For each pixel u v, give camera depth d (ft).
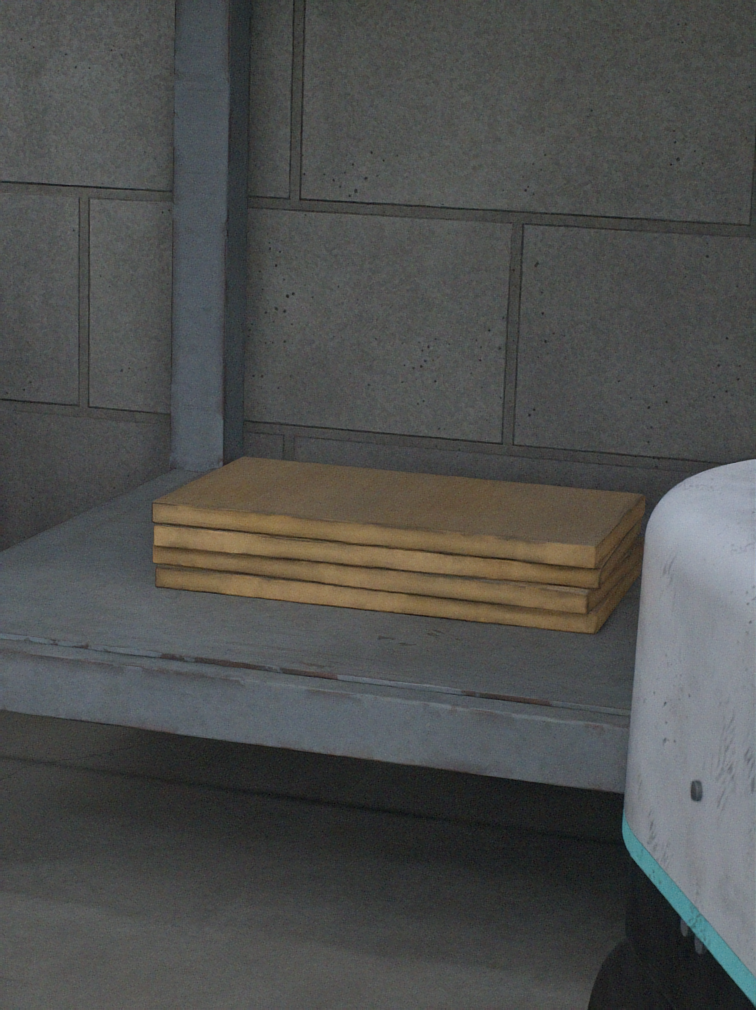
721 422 5.978
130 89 6.297
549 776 4.033
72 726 5.714
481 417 6.181
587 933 4.516
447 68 6.008
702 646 2.626
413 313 6.179
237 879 4.738
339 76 6.104
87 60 6.319
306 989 4.213
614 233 5.962
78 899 4.604
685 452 6.025
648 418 6.037
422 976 4.287
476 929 4.518
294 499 4.786
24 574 4.852
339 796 5.264
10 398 6.614
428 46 6.011
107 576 4.858
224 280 5.944
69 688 4.298
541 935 4.499
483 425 6.184
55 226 6.455
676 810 2.714
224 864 4.819
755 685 2.458
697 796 2.624
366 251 6.183
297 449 6.368
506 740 4.044
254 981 4.240
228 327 5.992
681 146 5.860
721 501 2.814
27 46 6.366
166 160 6.308
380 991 4.215
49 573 4.867
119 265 6.419
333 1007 4.140
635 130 5.888
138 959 4.322
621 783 3.994
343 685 4.164
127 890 4.659
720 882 2.563
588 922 4.572
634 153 5.901
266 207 6.246
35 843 4.905
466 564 4.550
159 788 5.278
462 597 4.559
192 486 4.883
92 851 4.869
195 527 4.708
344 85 6.105
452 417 6.206
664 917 2.797
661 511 2.859
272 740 4.188
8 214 6.492
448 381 6.188
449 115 6.033
